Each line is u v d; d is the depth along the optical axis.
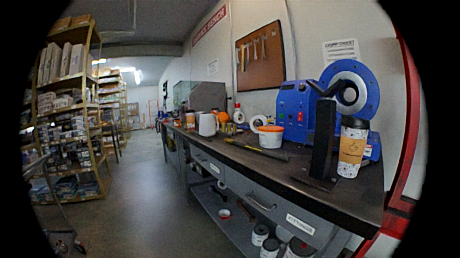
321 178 0.271
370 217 0.132
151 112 7.693
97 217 1.041
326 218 0.203
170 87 4.634
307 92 0.525
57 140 0.944
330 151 0.266
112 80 3.285
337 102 0.422
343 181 0.261
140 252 0.795
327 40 0.625
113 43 2.116
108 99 3.345
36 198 0.673
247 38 1.209
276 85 1.054
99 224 0.955
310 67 0.793
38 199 0.705
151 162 2.785
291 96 0.588
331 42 0.605
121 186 1.769
